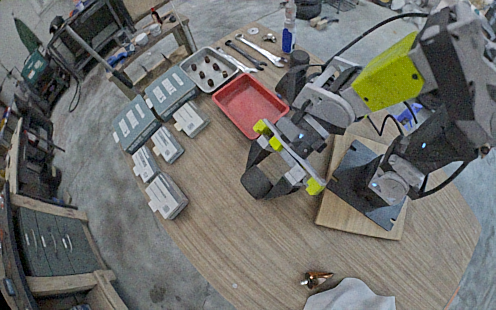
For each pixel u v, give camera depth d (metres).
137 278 0.910
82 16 1.033
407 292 0.282
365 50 1.649
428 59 0.093
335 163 0.390
